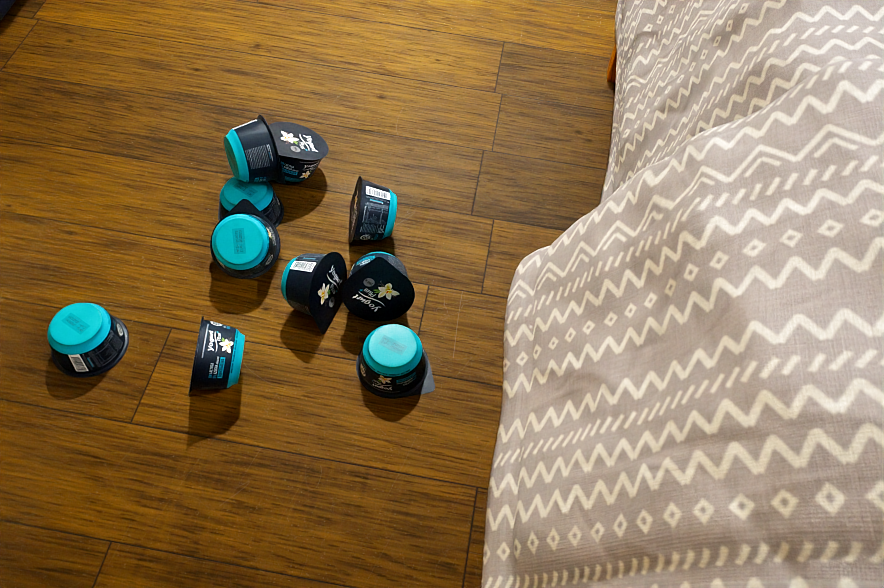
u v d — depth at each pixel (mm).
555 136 1334
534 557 467
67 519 918
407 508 950
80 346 988
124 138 1272
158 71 1368
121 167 1236
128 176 1226
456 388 1047
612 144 925
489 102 1373
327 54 1421
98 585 879
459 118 1345
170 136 1281
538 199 1249
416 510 949
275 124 1209
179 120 1303
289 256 1156
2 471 947
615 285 530
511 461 538
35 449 965
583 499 453
